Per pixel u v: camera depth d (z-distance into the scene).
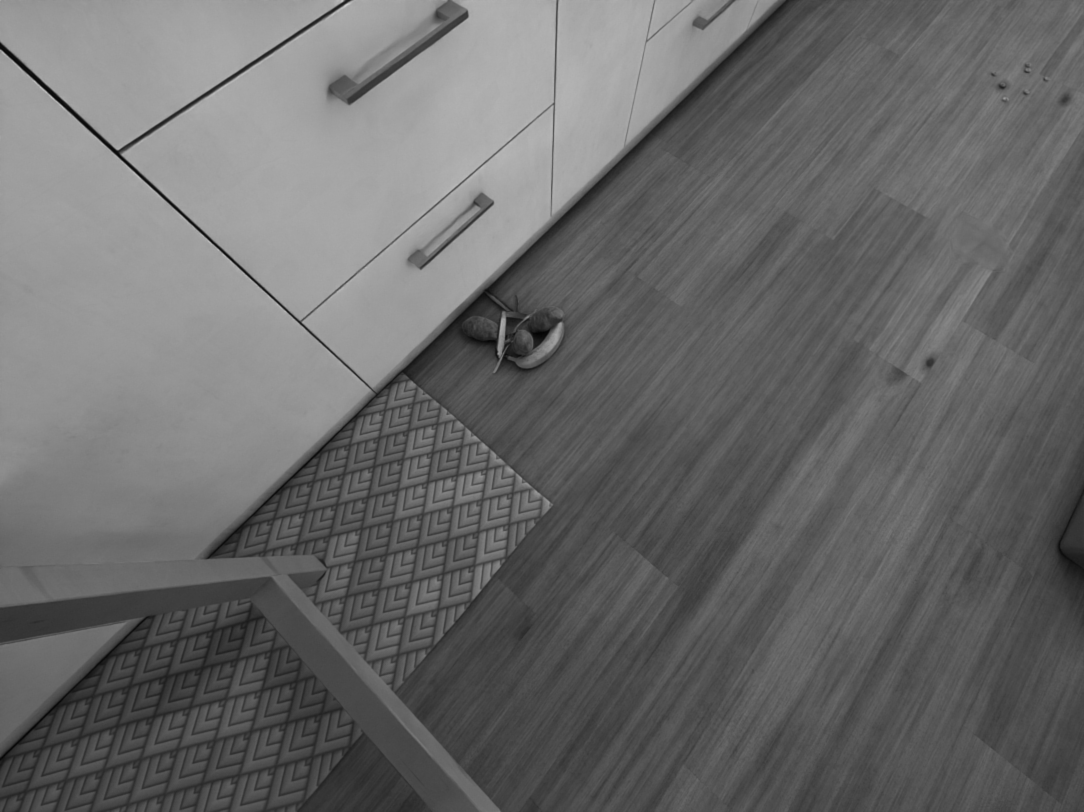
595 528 0.962
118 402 0.501
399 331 0.853
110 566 0.487
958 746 0.827
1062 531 0.949
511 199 0.864
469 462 1.003
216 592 0.623
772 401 1.052
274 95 0.426
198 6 0.345
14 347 0.392
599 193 1.261
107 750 0.835
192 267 0.469
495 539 0.948
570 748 0.833
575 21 0.685
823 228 1.213
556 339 1.066
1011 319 1.116
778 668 0.872
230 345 0.570
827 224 1.217
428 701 0.860
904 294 1.143
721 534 0.955
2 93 0.297
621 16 0.766
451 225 0.769
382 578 0.929
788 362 1.084
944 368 1.075
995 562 0.931
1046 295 1.138
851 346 1.097
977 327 1.110
